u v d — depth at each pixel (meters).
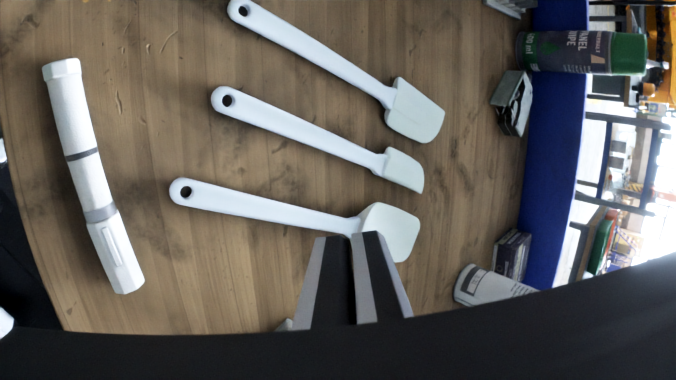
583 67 0.396
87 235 0.173
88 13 0.146
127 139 0.179
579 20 0.428
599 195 1.956
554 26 0.464
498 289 0.435
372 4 0.273
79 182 0.151
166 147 0.196
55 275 0.162
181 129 0.200
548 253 0.561
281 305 0.283
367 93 0.292
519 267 0.548
